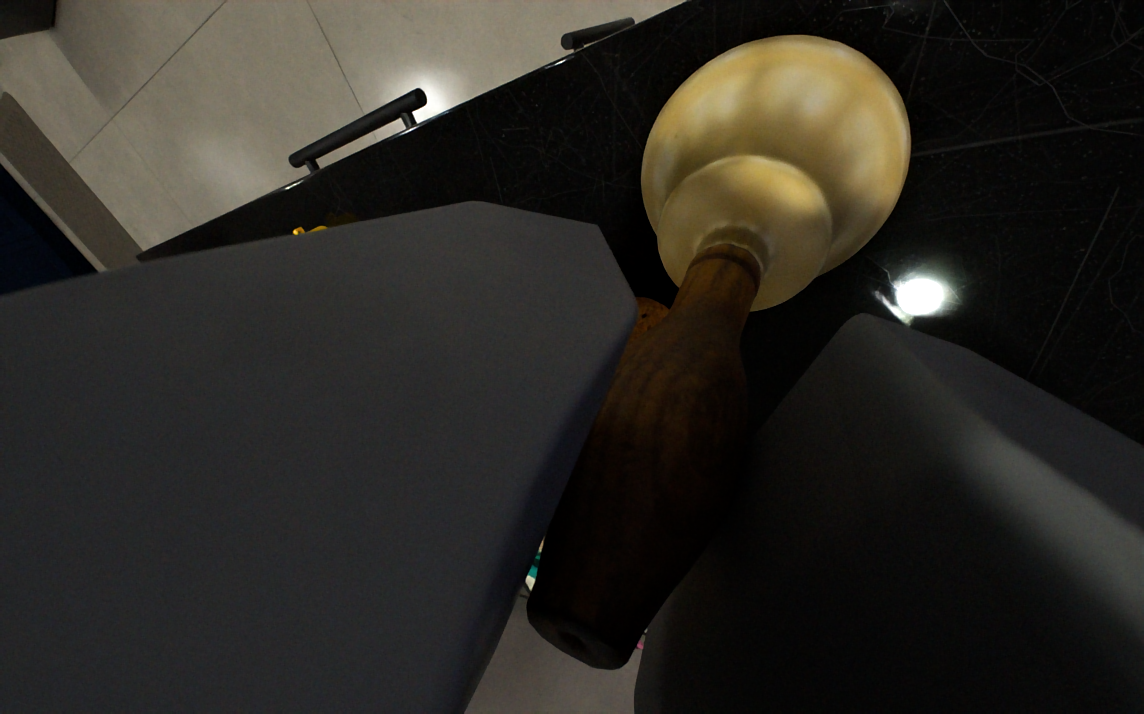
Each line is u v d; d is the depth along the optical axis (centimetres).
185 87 140.7
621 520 5.4
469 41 95.8
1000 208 13.6
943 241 14.7
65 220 236.5
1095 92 11.5
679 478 5.7
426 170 21.8
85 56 152.7
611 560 5.2
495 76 97.9
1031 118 12.3
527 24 89.2
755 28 13.6
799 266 11.7
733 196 11.3
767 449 6.3
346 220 26.3
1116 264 13.3
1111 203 12.6
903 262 15.5
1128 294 13.5
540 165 19.2
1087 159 12.3
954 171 13.6
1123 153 11.9
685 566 5.6
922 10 12.0
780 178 10.8
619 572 5.1
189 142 155.8
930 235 14.8
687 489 5.6
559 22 86.6
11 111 194.5
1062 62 11.5
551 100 17.4
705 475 5.8
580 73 16.4
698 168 11.8
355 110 118.5
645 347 7.4
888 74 13.0
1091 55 11.2
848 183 12.5
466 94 103.0
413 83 107.0
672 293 20.1
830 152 12.0
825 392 5.3
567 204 19.7
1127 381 14.8
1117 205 12.6
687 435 6.0
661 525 5.4
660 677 6.9
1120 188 12.3
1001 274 14.6
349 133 36.0
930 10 11.9
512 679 44.7
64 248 250.5
